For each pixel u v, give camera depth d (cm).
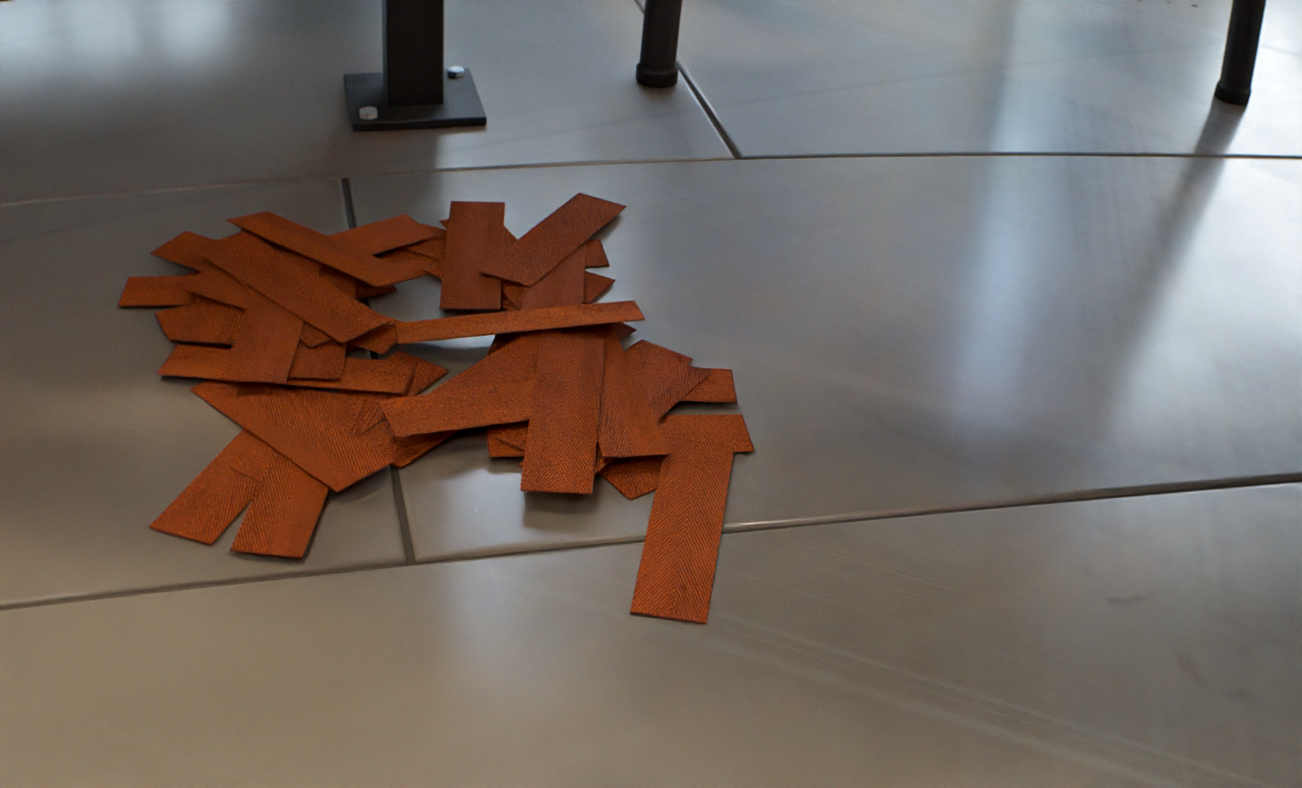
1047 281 73.1
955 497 59.1
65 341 61.2
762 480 58.6
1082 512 59.3
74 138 75.4
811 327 67.4
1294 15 111.6
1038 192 80.6
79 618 49.1
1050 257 75.0
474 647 50.1
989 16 101.6
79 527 52.6
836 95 87.7
